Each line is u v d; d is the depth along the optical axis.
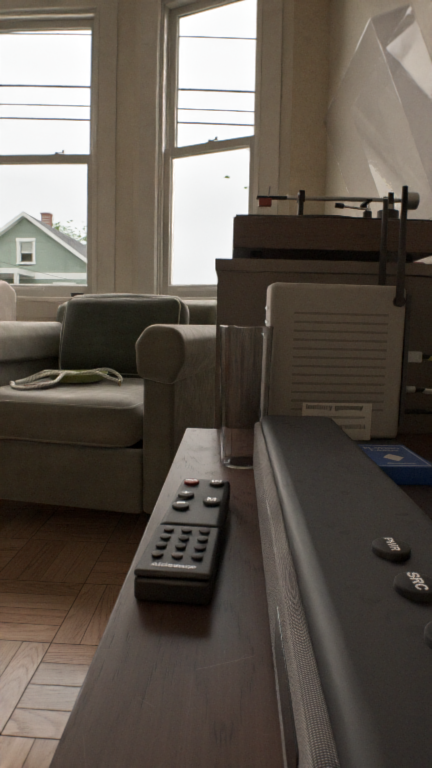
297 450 0.362
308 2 2.168
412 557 0.194
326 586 0.172
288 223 0.790
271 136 2.264
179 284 2.628
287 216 0.792
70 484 1.382
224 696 0.200
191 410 1.504
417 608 0.158
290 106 2.229
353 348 0.609
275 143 2.259
